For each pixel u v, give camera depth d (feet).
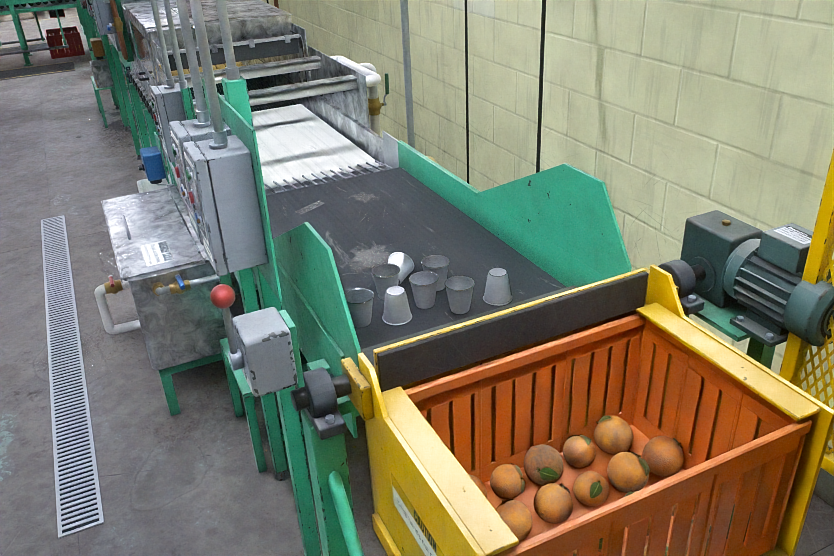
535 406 4.834
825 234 4.248
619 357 4.994
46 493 8.360
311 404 4.056
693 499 3.731
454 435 4.615
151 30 10.189
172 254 8.815
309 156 9.147
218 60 10.215
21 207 16.055
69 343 11.093
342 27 17.338
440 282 5.701
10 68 29.038
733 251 4.908
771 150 7.239
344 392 4.176
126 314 11.800
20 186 17.216
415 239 6.588
